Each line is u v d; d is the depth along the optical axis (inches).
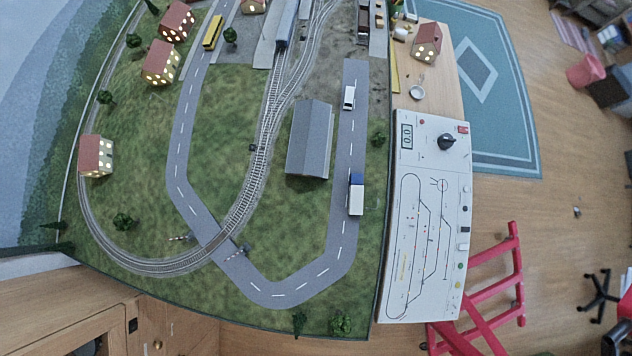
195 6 24.45
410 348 43.62
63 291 14.36
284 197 19.17
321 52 22.02
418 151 21.18
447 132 21.54
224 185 19.45
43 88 15.17
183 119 20.84
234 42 22.65
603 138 53.57
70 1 15.19
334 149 19.91
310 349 44.43
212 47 22.13
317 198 19.11
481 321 26.66
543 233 47.88
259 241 18.45
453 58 25.49
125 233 18.57
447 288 18.40
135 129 20.85
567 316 41.49
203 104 21.12
